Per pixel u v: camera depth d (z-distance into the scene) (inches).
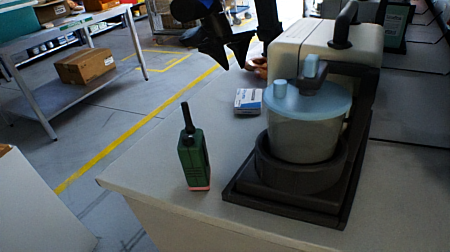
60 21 79.44
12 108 85.54
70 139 83.03
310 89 13.89
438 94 29.00
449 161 20.45
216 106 29.49
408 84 31.20
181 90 103.97
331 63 15.03
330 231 16.52
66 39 154.20
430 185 18.68
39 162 74.69
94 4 86.24
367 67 14.42
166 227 22.88
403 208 17.33
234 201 18.70
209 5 23.03
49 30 70.56
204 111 28.84
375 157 21.63
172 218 20.94
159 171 22.02
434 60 36.78
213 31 24.81
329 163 15.53
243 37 24.72
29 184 37.07
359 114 16.04
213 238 20.64
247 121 26.91
